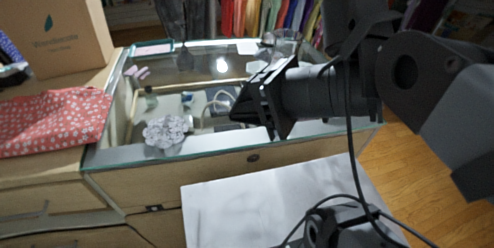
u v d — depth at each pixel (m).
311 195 0.401
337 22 0.187
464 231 1.172
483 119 0.072
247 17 1.782
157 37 2.947
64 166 0.380
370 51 0.164
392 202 1.337
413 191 1.402
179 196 0.573
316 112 0.219
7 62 1.168
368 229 0.195
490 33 2.656
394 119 1.992
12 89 0.553
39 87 0.564
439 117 0.094
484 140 0.072
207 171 0.509
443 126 0.092
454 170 0.087
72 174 0.379
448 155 0.089
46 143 0.383
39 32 0.489
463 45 0.101
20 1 0.425
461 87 0.080
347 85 0.180
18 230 0.552
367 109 0.187
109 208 0.652
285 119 0.237
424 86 0.104
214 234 0.339
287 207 0.382
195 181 0.531
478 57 0.098
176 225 0.687
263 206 0.381
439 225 1.204
